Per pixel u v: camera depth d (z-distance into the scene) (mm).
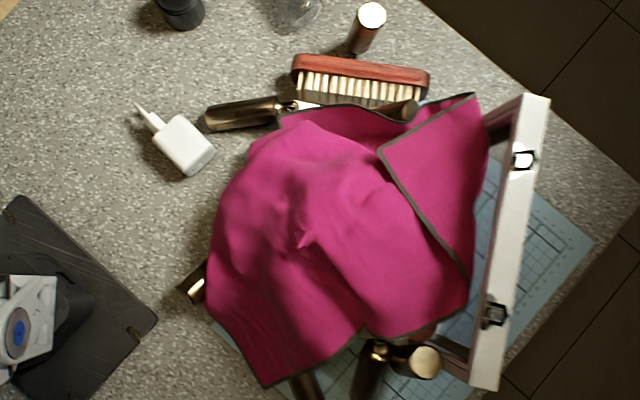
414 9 614
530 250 581
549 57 1593
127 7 613
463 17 1607
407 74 555
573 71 1589
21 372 559
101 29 610
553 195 591
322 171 472
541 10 1609
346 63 558
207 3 614
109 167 593
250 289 518
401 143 478
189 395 567
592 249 585
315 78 560
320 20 612
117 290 569
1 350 424
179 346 572
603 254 1530
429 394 564
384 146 478
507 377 1493
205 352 572
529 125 416
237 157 595
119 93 602
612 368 1496
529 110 417
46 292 498
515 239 407
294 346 501
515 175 410
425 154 481
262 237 481
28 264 515
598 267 1526
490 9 1609
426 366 440
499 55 1594
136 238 585
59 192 590
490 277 402
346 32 611
